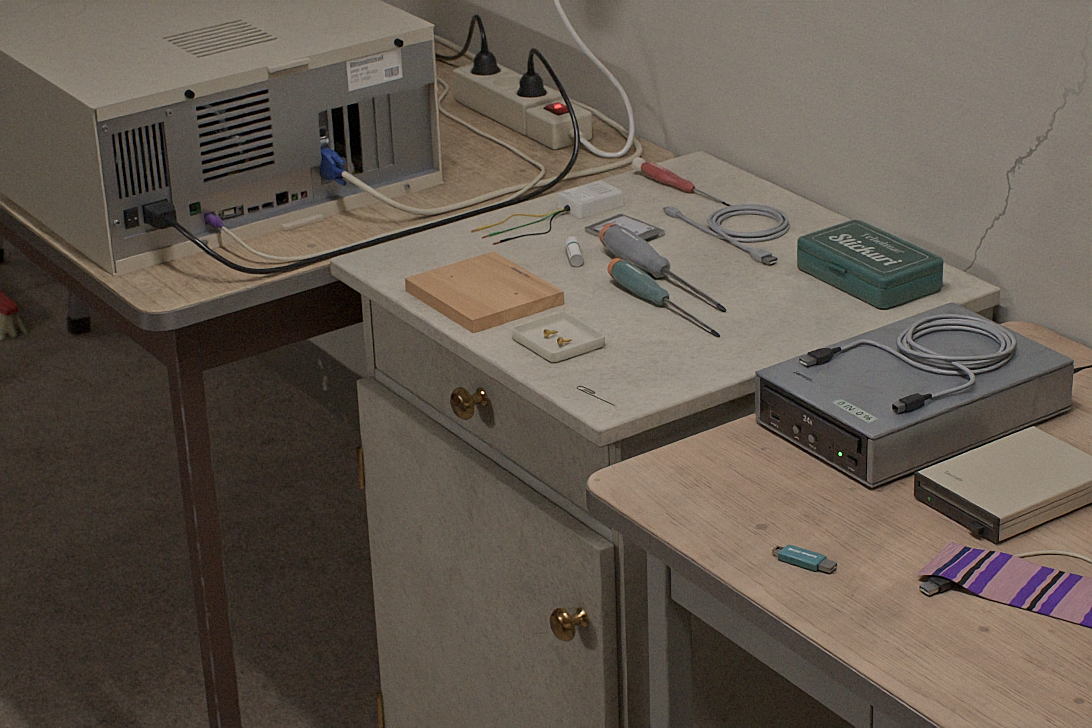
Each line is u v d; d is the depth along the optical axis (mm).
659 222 2651
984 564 2012
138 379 4073
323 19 2778
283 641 3328
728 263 2546
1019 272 2454
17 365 4138
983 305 2462
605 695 2378
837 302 2450
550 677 2460
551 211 2690
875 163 2597
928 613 1960
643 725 2408
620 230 2555
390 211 2759
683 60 2840
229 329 2653
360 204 2774
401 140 2795
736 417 2331
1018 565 2015
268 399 3989
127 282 2607
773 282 2499
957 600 1976
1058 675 1874
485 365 2369
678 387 2293
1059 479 2096
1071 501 2088
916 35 2484
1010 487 2087
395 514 2659
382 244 2624
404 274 2551
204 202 2676
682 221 2651
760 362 2334
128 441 3873
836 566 2025
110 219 2599
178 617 3393
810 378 2222
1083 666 1883
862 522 2094
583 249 2593
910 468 2160
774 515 2110
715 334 2387
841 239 2504
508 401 2414
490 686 2581
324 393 3940
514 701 2544
